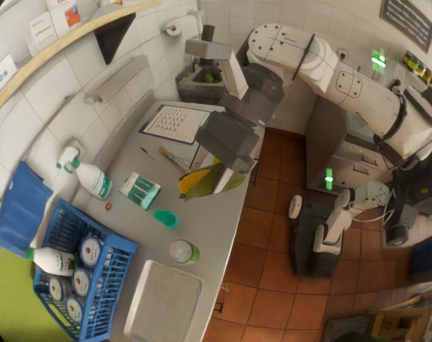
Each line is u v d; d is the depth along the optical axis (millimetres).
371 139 715
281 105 1596
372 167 902
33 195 277
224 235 502
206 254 472
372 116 155
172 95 1092
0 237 126
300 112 1582
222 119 261
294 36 161
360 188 726
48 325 204
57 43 141
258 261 1219
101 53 447
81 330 184
